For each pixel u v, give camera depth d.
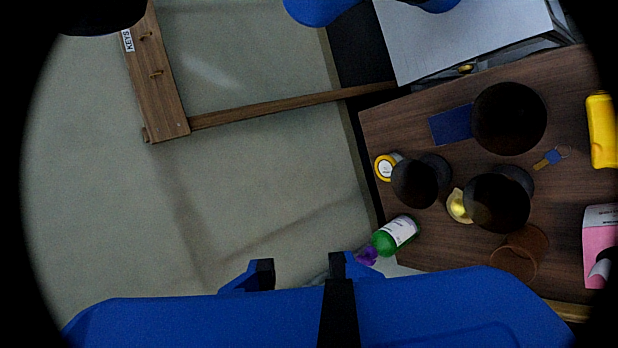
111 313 0.099
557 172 0.417
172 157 0.694
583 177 0.385
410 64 0.681
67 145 0.552
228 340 0.088
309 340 0.087
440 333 0.086
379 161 0.670
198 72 0.739
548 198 0.441
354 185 1.083
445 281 0.114
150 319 0.097
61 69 0.539
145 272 0.649
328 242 0.989
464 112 0.486
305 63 0.956
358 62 1.124
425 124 0.592
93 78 0.586
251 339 0.088
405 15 0.641
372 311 0.099
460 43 0.566
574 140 0.381
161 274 0.673
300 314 0.100
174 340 0.087
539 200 0.454
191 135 0.725
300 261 0.918
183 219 0.705
